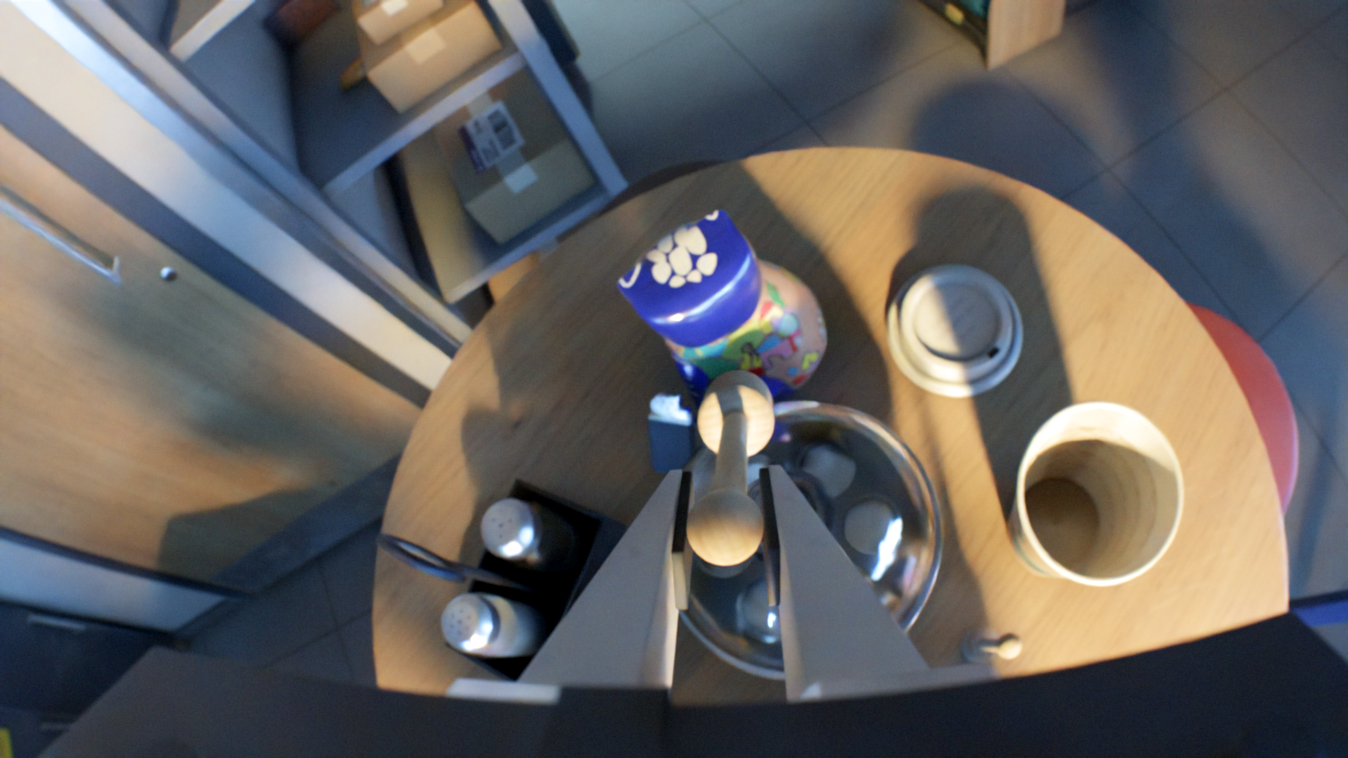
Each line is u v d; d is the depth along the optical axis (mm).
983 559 391
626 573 94
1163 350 396
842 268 491
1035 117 1677
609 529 443
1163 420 381
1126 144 1564
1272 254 1326
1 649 1149
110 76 628
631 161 2008
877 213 499
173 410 1124
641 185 989
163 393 1079
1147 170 1520
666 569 100
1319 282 1253
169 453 1204
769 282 409
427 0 906
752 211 531
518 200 1270
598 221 571
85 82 615
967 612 382
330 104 1093
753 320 395
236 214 896
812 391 465
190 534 1451
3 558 1144
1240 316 1312
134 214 791
